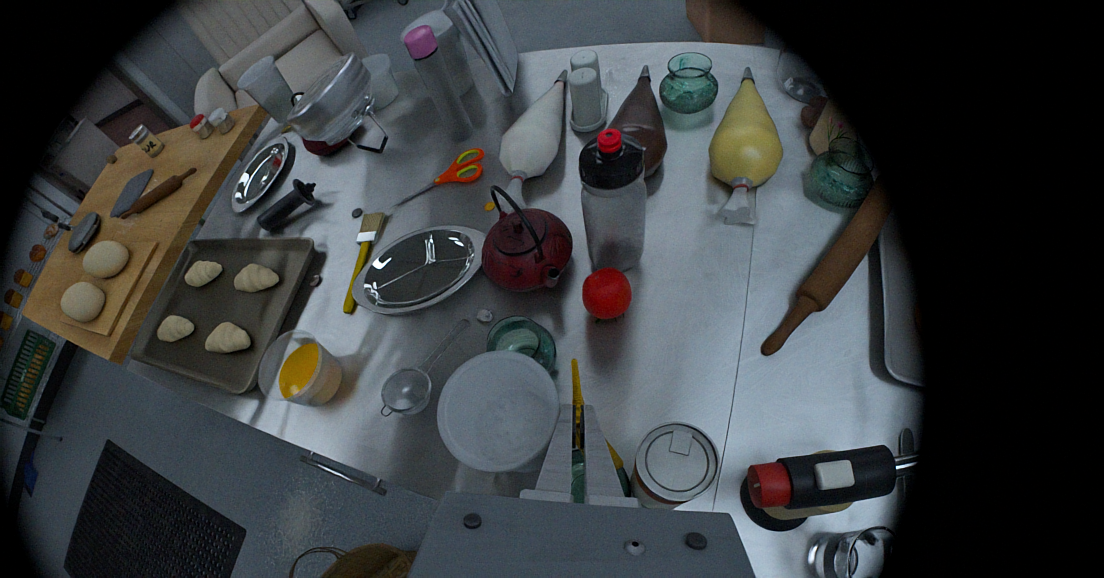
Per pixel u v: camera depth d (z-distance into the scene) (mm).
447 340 608
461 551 126
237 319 806
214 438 1990
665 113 615
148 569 1842
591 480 171
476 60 848
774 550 375
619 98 660
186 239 1093
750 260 487
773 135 466
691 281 506
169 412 2204
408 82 909
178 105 3229
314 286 759
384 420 598
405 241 696
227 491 1837
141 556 1896
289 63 1786
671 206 553
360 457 590
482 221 667
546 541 126
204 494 1885
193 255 972
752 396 434
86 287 1043
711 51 629
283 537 1638
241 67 1864
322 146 871
